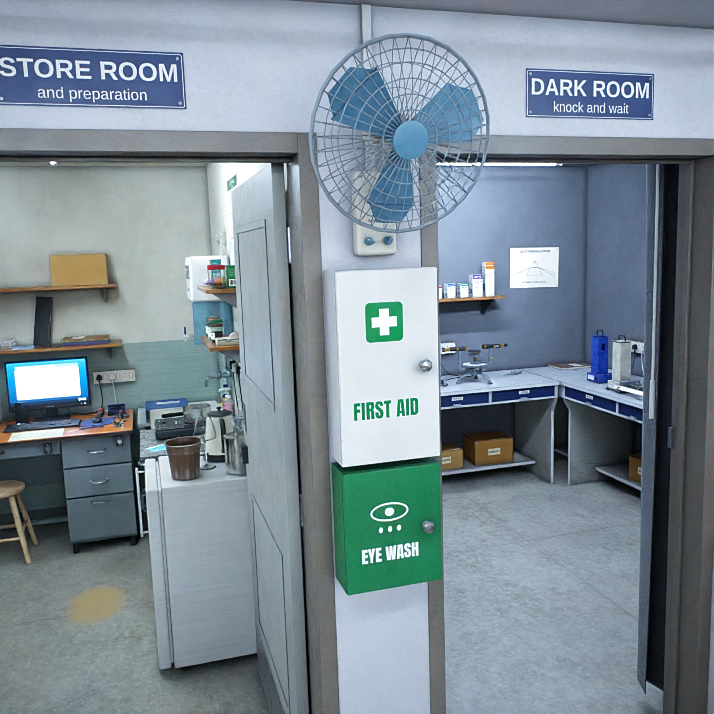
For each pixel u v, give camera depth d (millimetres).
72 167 4728
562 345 5977
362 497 1861
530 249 5774
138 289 4945
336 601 2008
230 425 3346
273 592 2492
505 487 5395
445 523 4728
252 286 2443
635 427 5482
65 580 4073
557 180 5770
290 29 1776
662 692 2881
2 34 1598
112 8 1655
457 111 1607
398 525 1901
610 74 2045
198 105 1736
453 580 3913
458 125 1651
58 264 4557
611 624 3407
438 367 2004
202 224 5014
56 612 3705
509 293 5774
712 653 2437
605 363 5163
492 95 1952
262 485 2559
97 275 4633
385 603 2053
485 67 1936
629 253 5402
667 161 2237
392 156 1634
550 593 3730
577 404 5315
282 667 2418
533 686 2948
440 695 2141
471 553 4251
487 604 3638
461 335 5698
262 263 2211
